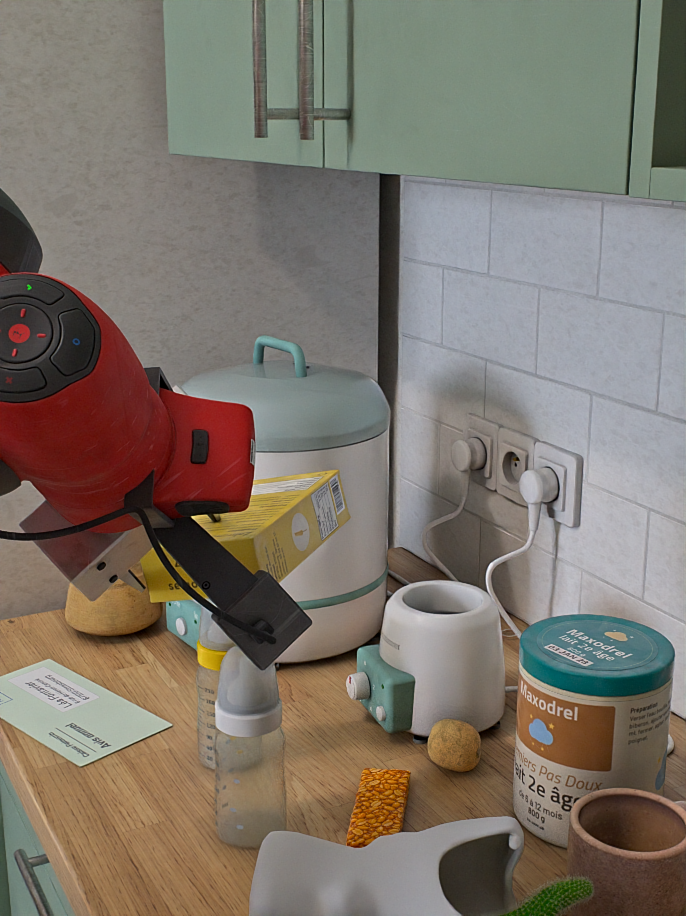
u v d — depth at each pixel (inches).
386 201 64.12
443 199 58.61
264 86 41.45
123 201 56.08
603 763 38.35
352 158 39.53
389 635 46.34
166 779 43.74
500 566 58.31
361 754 45.44
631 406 48.38
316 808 41.92
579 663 38.52
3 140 52.96
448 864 35.56
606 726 37.99
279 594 28.05
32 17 52.26
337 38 39.39
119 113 54.99
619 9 27.48
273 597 28.01
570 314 51.04
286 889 31.80
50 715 48.22
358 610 52.70
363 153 38.84
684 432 45.83
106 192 55.61
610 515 50.39
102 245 56.13
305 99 38.40
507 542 57.50
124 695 50.02
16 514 57.43
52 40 52.87
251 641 27.88
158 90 55.55
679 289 45.09
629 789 37.16
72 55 53.42
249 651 27.87
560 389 52.31
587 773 38.53
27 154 53.58
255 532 33.56
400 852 32.95
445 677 45.24
